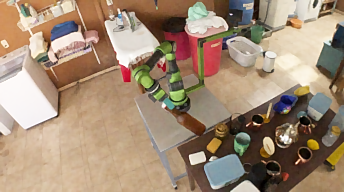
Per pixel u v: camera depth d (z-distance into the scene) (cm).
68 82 300.8
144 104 147.3
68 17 239.6
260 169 84.3
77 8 237.9
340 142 99.7
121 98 270.5
